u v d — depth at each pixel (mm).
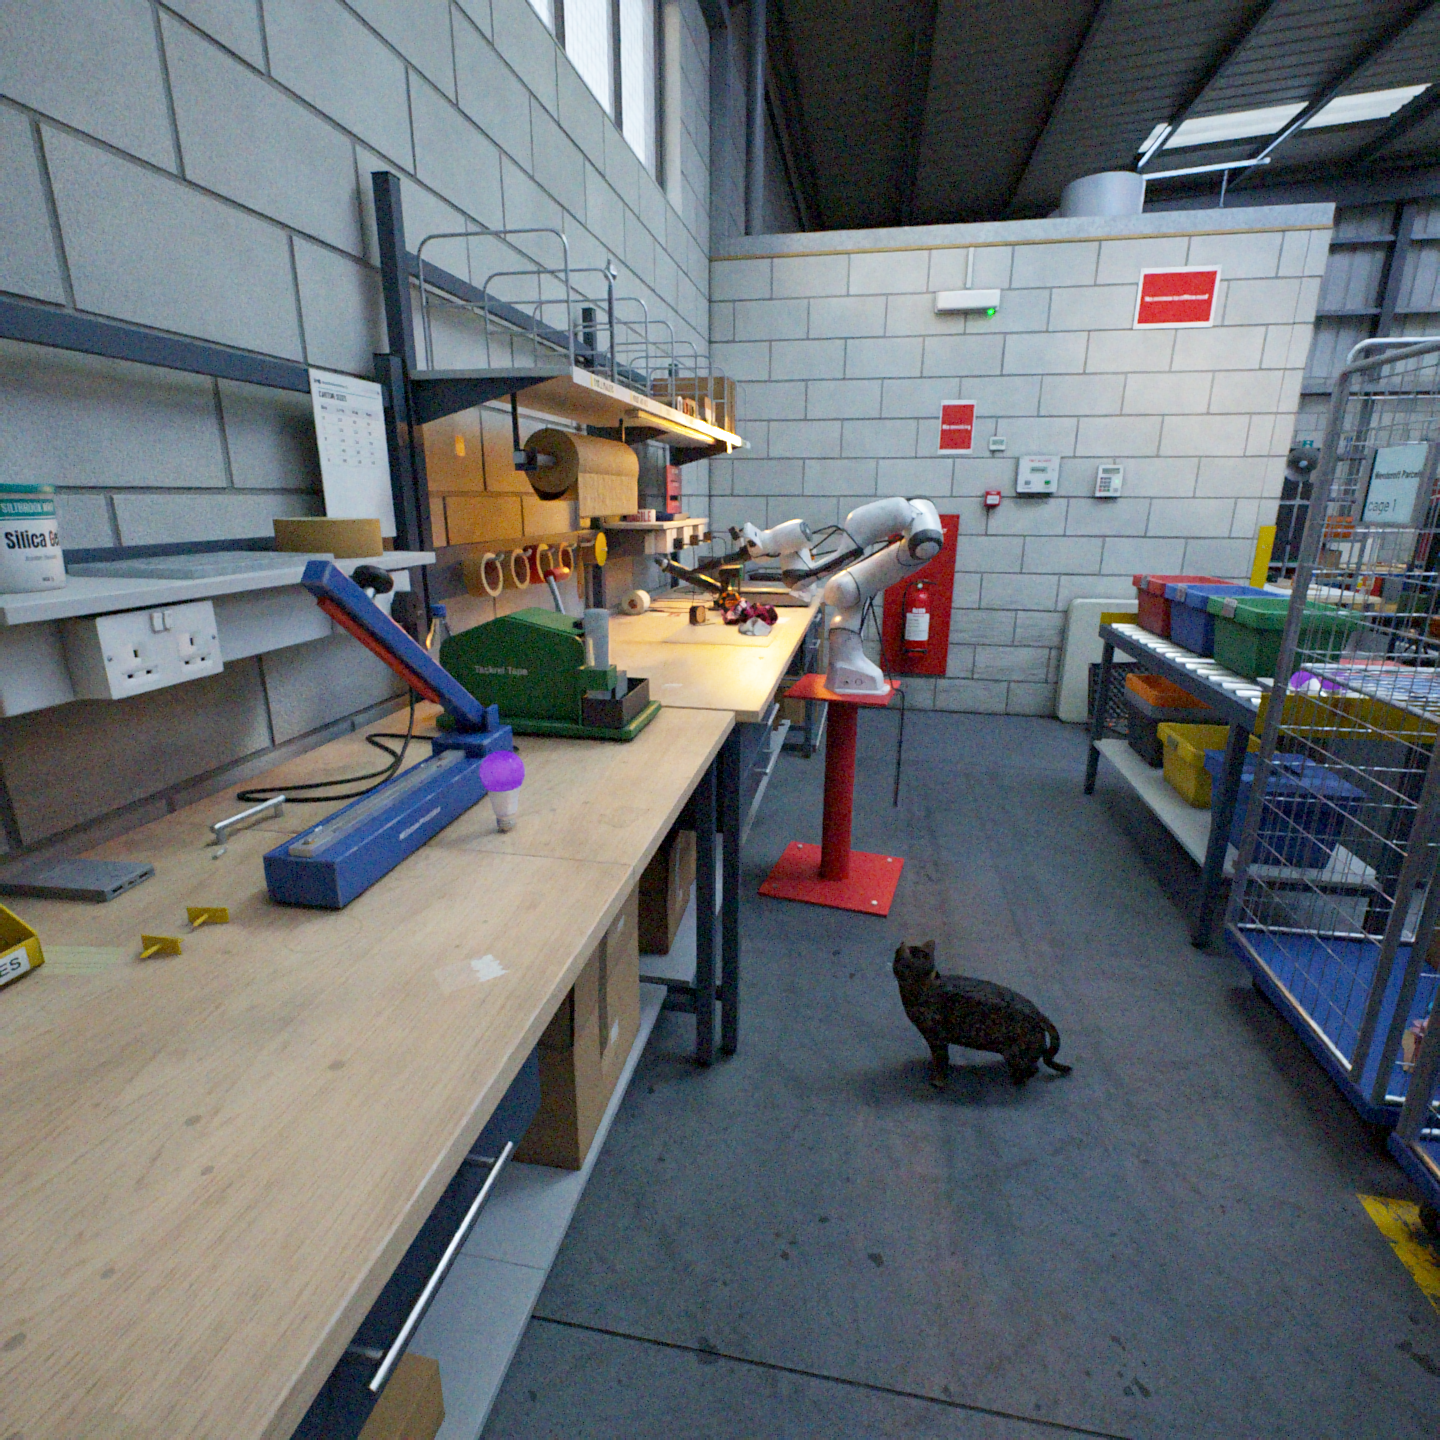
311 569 861
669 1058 1950
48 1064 636
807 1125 1744
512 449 2296
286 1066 635
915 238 4449
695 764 1355
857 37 6555
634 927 1657
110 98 1067
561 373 1593
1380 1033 1789
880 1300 1365
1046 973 2306
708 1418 1189
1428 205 10003
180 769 1236
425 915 864
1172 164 9653
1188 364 4344
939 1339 1302
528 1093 806
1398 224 10089
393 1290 578
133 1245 483
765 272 4625
